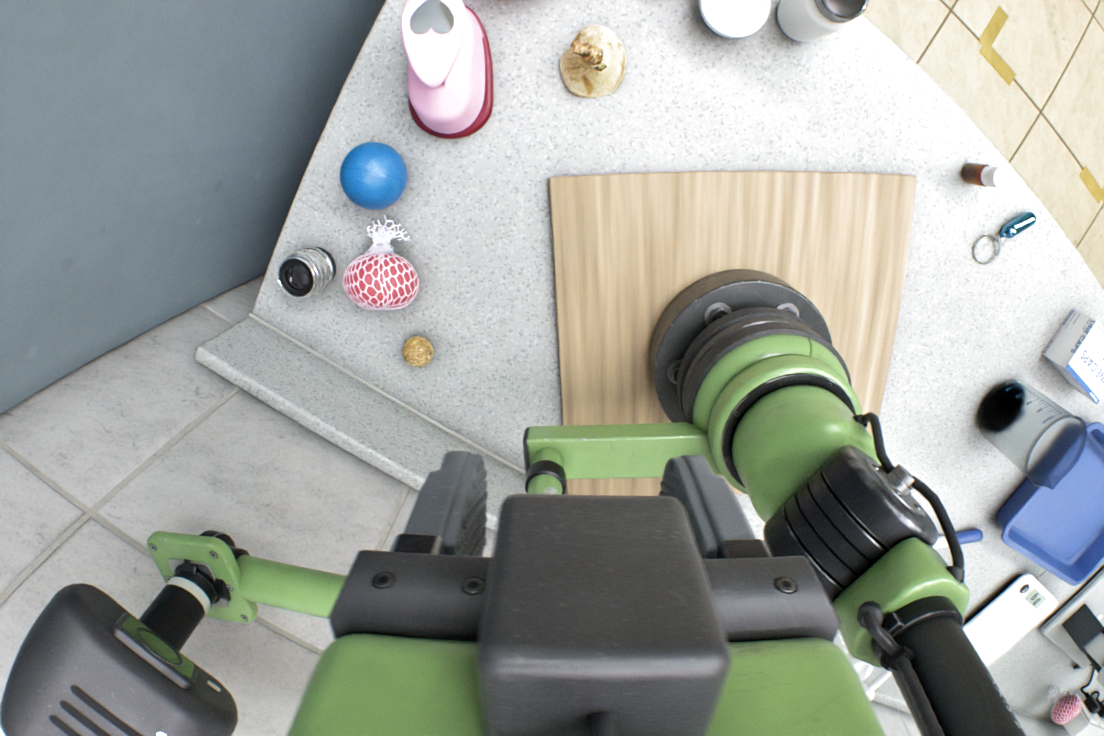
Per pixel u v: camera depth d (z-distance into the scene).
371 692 0.073
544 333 0.555
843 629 0.236
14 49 0.183
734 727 0.068
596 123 0.469
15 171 0.230
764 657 0.079
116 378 0.415
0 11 0.160
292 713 0.293
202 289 0.547
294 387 0.518
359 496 0.485
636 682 0.058
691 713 0.061
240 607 0.275
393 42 0.450
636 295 0.518
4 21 0.166
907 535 0.235
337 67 0.551
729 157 0.472
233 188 0.497
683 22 0.427
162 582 0.310
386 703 0.072
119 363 0.430
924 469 0.589
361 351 0.578
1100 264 1.268
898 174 0.453
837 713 0.068
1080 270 0.472
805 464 0.311
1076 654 0.710
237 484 0.414
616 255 0.504
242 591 0.269
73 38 0.218
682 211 0.483
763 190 0.469
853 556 0.247
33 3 0.177
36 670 0.134
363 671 0.077
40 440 0.322
